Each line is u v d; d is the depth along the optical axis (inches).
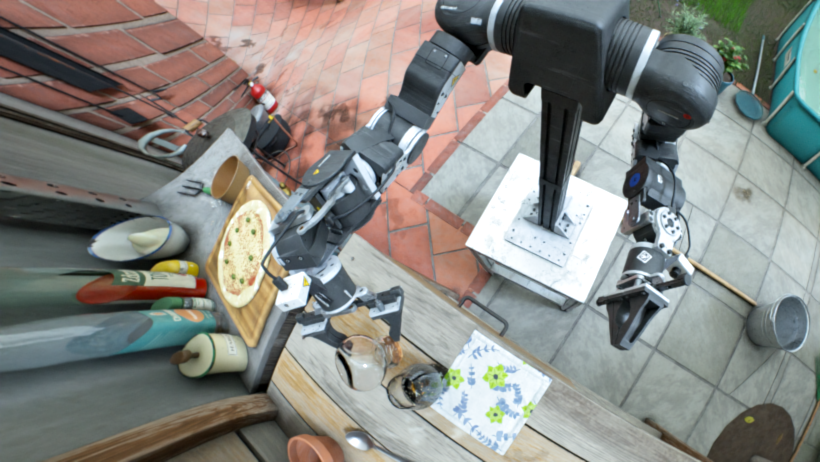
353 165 13.43
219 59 52.47
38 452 12.85
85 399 14.36
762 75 72.54
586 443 20.68
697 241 59.24
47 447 12.97
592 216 40.54
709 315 55.72
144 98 49.08
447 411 21.19
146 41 47.16
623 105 67.07
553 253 38.95
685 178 62.62
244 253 22.23
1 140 32.85
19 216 23.59
